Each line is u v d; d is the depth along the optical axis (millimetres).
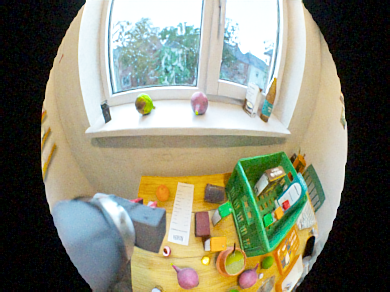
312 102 327
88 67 191
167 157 446
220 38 317
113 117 344
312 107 355
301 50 173
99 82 309
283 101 452
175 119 352
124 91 427
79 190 366
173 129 324
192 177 484
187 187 444
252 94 402
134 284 119
